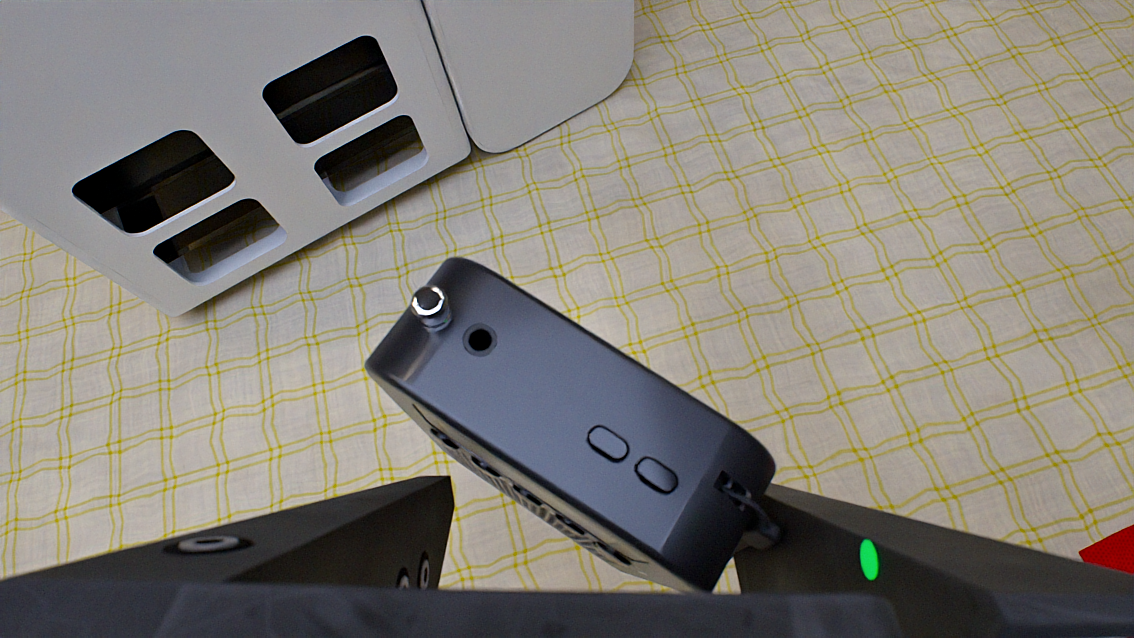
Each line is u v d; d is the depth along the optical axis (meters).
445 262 0.111
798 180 0.387
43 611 0.051
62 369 0.379
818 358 0.344
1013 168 0.378
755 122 0.406
